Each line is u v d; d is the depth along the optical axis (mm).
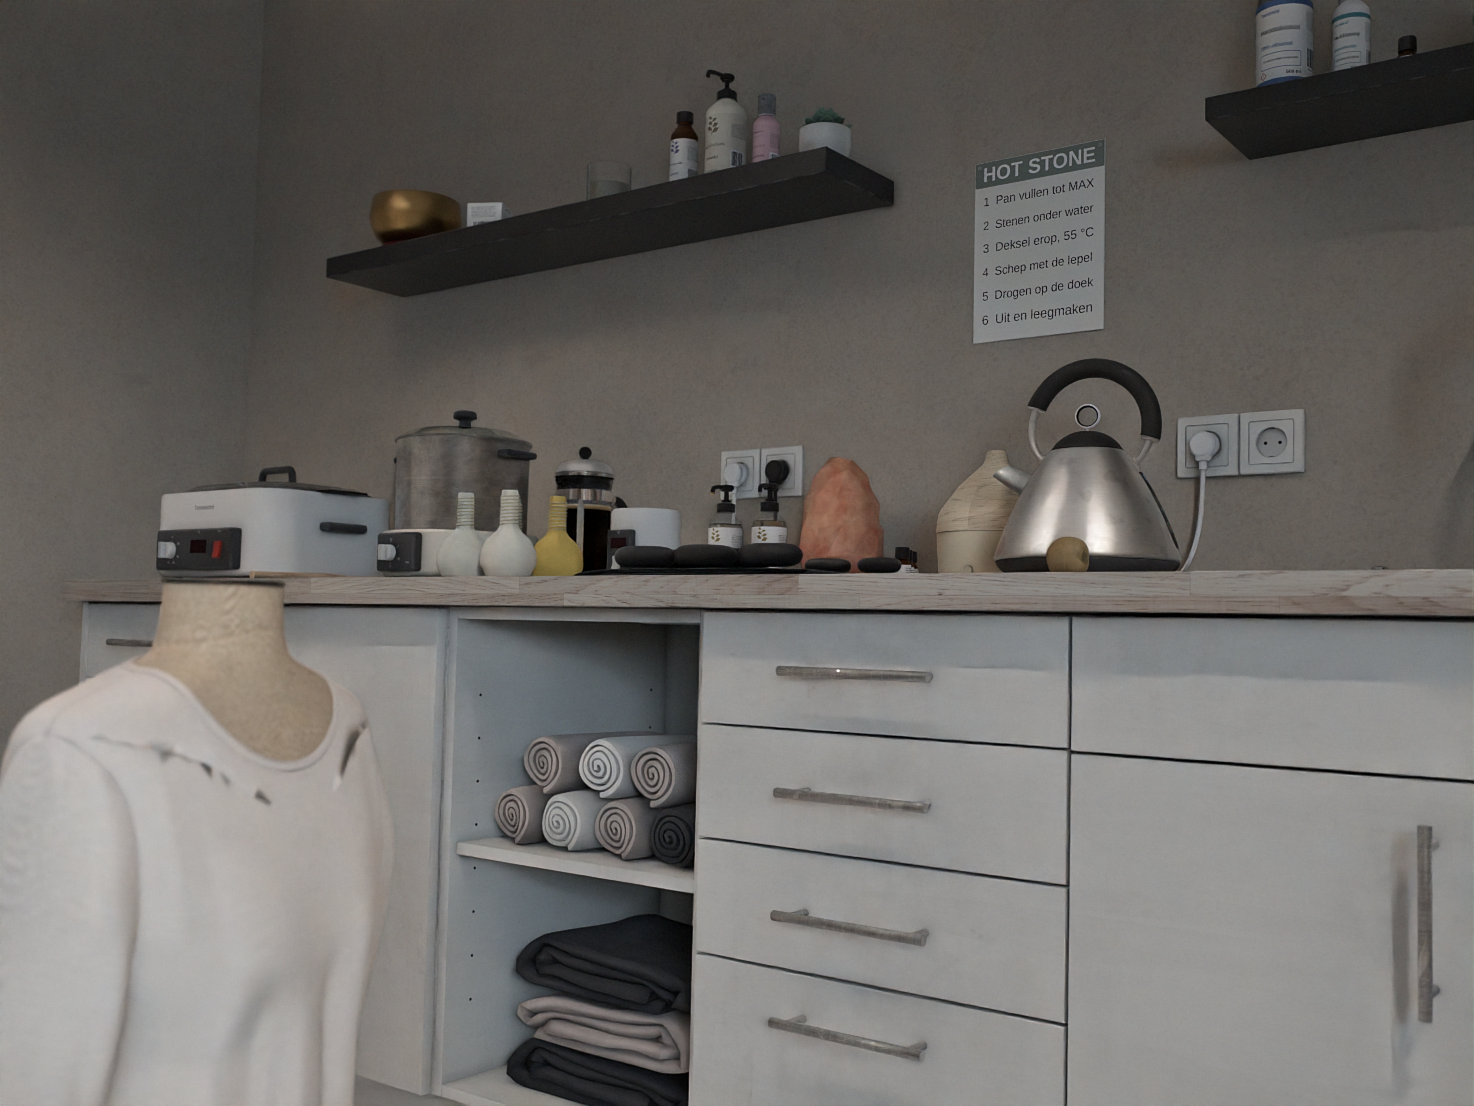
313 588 2192
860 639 1635
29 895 749
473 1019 2092
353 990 903
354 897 901
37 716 774
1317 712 1328
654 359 2557
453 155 2921
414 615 2106
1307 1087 1314
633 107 2624
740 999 1708
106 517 3032
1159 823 1412
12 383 2876
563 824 1992
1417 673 1278
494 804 2132
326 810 902
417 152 2991
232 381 3281
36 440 2914
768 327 2407
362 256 2763
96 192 3025
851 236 2315
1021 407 2114
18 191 2892
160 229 3142
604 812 1961
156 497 3125
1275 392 1891
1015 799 1507
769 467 2347
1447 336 1768
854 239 2311
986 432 2147
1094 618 1465
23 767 764
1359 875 1297
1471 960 1238
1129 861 1428
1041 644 1499
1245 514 1906
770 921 1688
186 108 3197
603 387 2629
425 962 2048
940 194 2219
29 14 2915
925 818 1571
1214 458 1927
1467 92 1676
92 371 3012
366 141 3098
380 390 3019
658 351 2553
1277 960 1336
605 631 2335
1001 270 2143
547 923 2218
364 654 2171
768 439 2393
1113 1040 1427
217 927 795
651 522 2250
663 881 1831
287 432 3210
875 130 2299
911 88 2262
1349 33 1748
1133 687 1436
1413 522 1779
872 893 1606
